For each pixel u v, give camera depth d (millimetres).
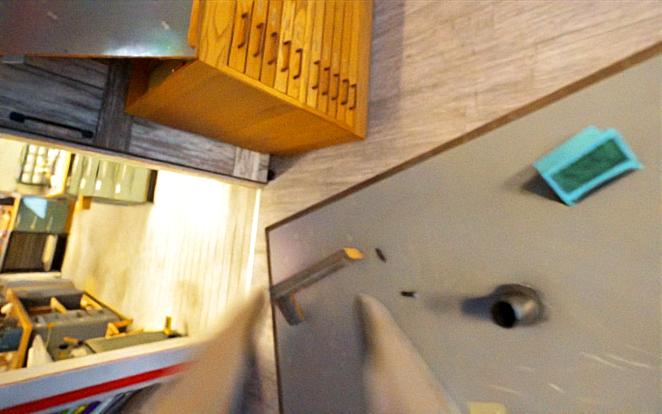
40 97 1449
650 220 368
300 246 752
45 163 3449
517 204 461
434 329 510
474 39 1475
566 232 417
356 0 1761
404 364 95
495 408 437
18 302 4094
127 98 1605
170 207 3542
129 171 3698
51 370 1494
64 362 1583
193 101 1410
